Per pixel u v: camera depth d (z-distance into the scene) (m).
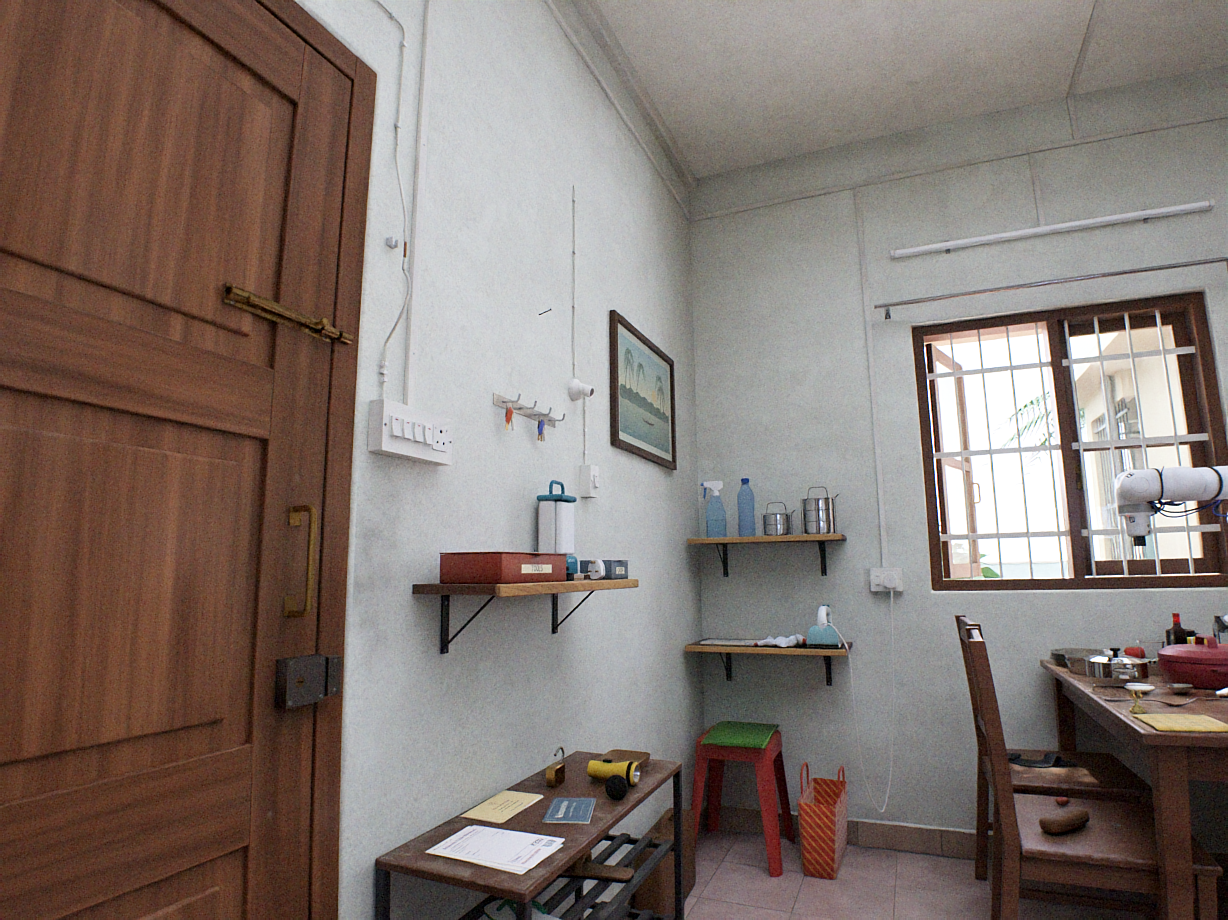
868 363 2.827
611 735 2.021
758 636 2.859
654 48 2.422
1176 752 1.314
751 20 2.290
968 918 1.997
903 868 2.370
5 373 0.683
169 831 0.807
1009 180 2.690
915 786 2.540
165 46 0.869
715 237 3.186
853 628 2.711
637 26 2.317
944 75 2.543
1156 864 1.359
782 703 2.782
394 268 1.271
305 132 1.089
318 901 1.000
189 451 0.885
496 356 1.582
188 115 0.898
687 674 2.732
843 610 2.736
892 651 2.585
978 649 1.581
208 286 0.917
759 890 2.240
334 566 1.089
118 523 0.786
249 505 0.965
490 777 1.439
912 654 2.610
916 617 2.623
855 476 2.788
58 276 0.745
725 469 3.016
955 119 2.805
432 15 1.408
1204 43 2.312
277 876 0.942
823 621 2.489
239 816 0.898
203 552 0.886
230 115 0.961
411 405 1.274
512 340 1.653
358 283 1.181
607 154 2.320
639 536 2.346
